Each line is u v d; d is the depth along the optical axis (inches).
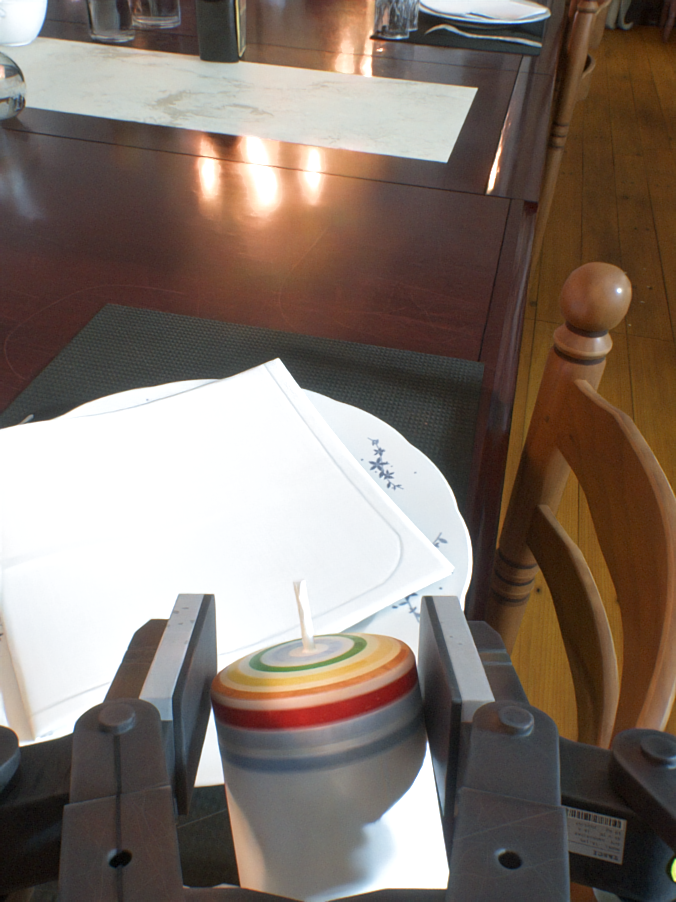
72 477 16.16
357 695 5.11
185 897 3.32
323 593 14.39
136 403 18.56
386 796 5.17
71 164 33.13
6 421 19.17
